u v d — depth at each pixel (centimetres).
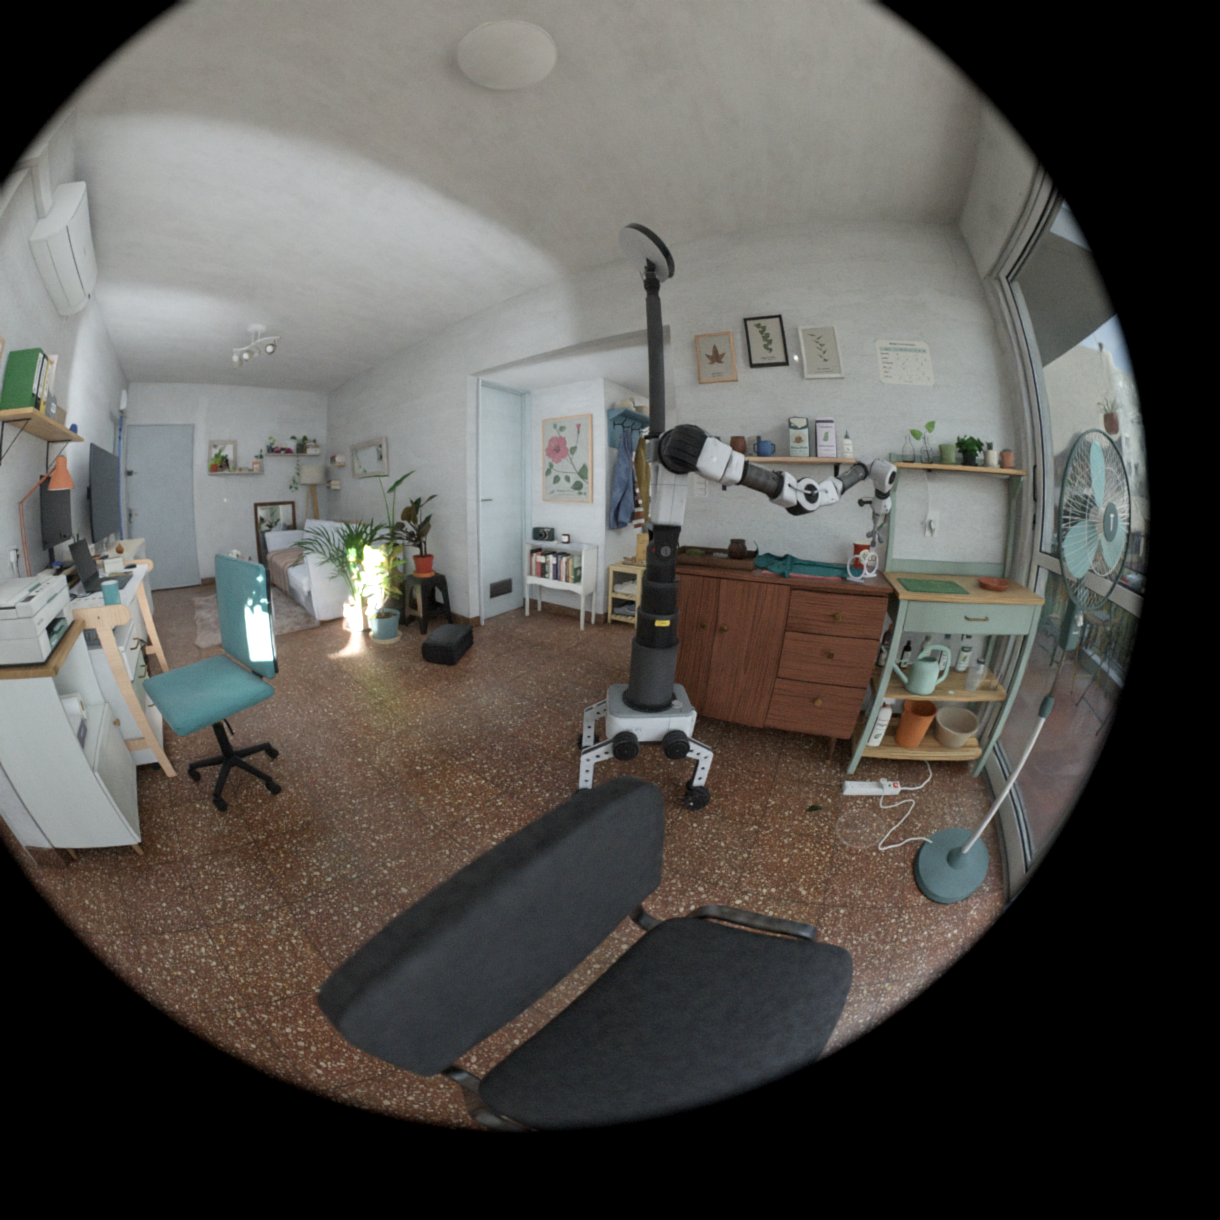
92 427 155.4
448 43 49.8
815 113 52.5
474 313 278.0
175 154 52.5
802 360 138.4
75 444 122.8
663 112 79.0
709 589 138.1
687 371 177.8
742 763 121.5
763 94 54.9
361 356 356.6
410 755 139.2
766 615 122.9
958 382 85.5
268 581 113.3
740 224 140.2
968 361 79.0
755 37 30.1
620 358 244.2
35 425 55.8
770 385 150.9
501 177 125.6
